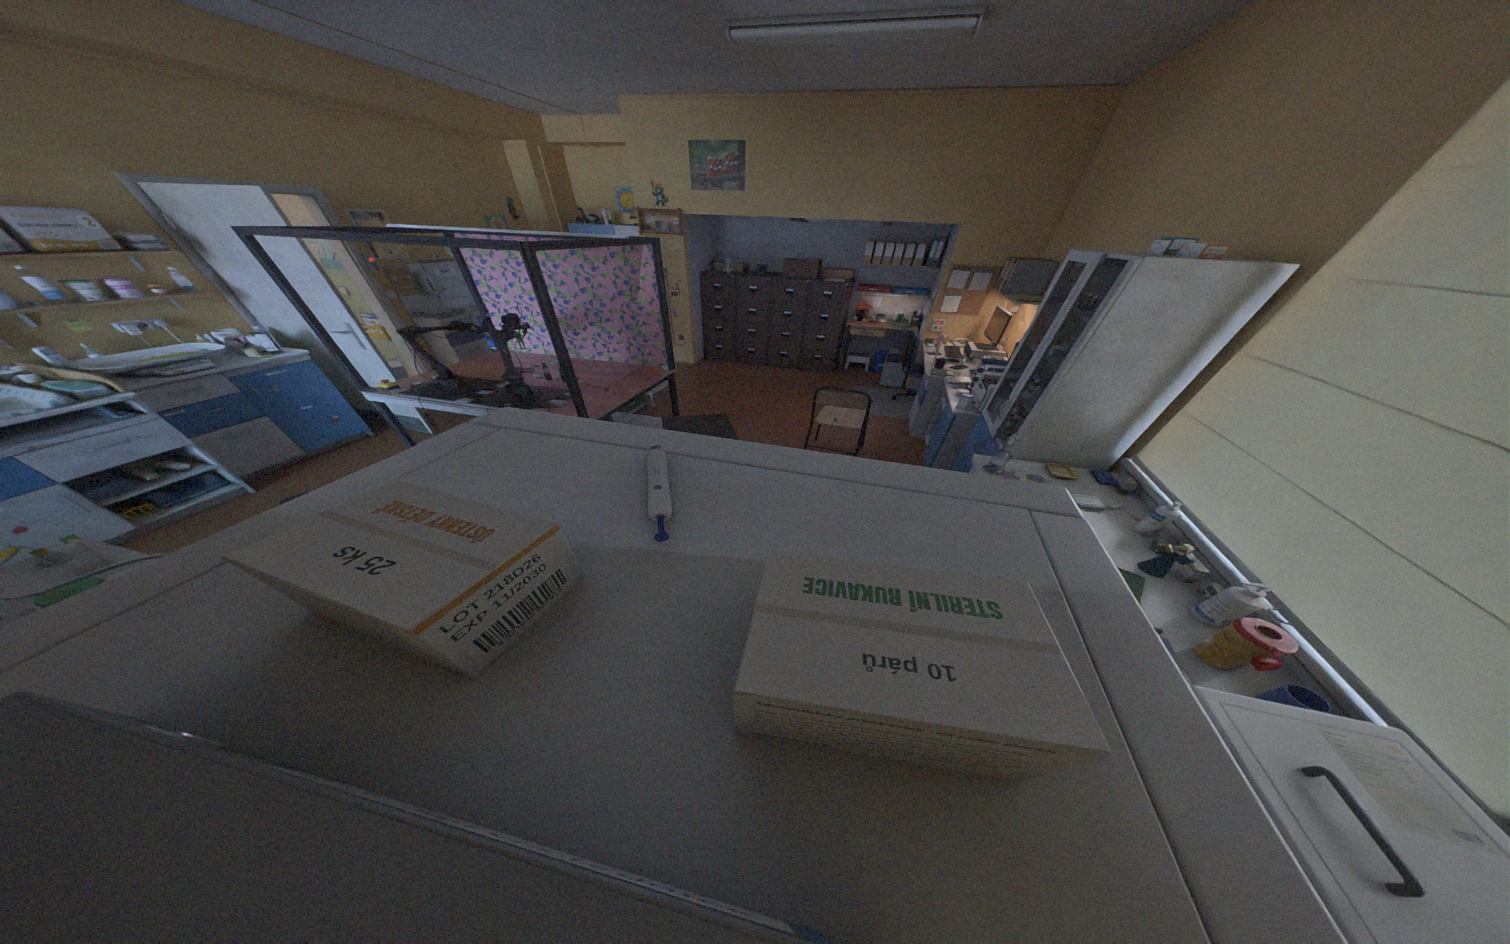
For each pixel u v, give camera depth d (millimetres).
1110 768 175
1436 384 856
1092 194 2843
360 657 207
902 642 159
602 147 4521
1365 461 937
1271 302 1293
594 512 315
